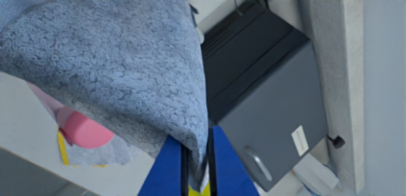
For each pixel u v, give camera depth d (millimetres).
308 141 923
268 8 790
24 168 1613
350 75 822
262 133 741
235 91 643
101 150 674
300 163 1312
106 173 758
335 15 681
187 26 170
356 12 679
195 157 138
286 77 679
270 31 689
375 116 993
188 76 143
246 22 708
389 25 671
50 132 614
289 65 663
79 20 132
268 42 679
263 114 701
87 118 416
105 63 126
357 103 950
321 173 1289
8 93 531
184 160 135
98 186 764
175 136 135
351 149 1175
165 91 132
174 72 139
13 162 1560
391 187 1319
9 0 119
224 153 140
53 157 647
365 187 1576
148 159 821
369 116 1022
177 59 145
